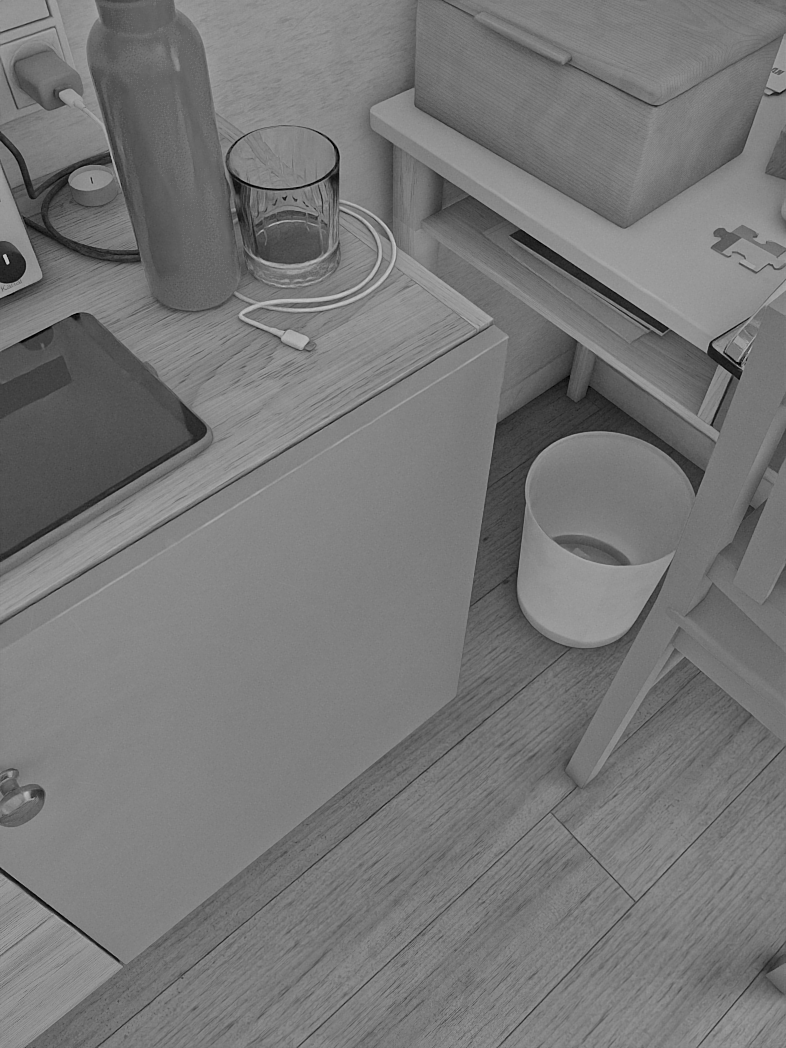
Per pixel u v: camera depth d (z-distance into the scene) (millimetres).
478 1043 1094
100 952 927
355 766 1101
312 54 902
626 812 1262
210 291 669
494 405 734
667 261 823
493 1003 1120
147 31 526
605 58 766
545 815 1260
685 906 1189
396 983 1132
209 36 816
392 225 1149
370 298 699
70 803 685
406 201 1049
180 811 833
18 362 637
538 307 978
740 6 822
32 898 747
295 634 758
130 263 722
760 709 927
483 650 1412
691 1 827
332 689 892
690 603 904
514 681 1381
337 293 702
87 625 557
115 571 551
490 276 1015
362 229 750
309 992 1125
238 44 840
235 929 1168
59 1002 940
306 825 1248
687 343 939
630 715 1133
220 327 678
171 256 638
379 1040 1095
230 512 582
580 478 1398
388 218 1135
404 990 1128
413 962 1147
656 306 798
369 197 1088
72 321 663
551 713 1350
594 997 1124
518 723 1340
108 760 682
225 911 1181
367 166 1053
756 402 648
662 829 1249
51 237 736
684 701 1363
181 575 590
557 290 988
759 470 724
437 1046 1092
